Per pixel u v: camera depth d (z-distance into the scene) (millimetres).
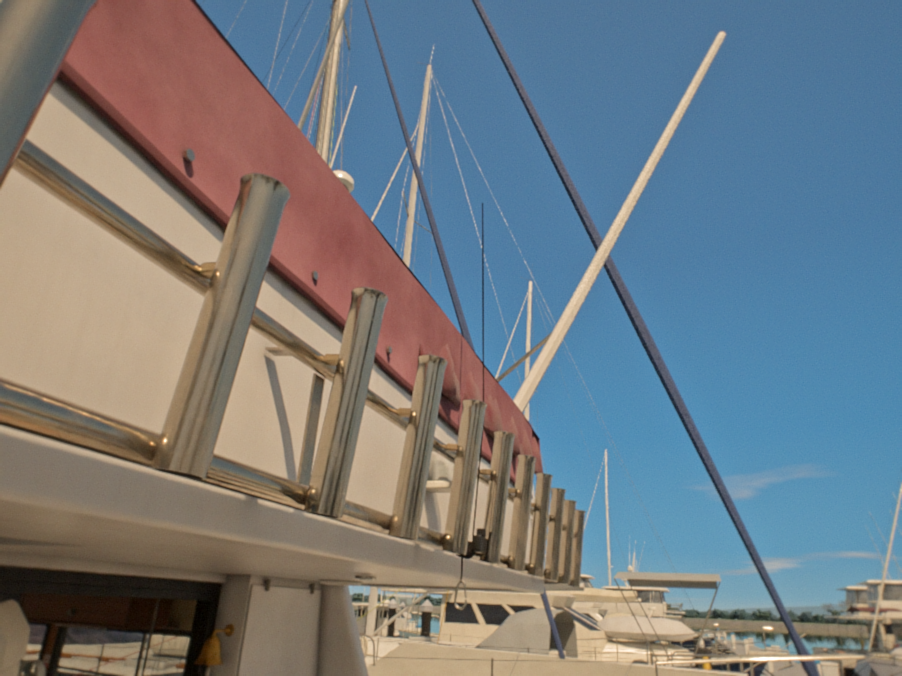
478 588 2624
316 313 1061
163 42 756
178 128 770
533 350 3038
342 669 2723
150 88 730
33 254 574
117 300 660
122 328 662
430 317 1565
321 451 764
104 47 670
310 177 1058
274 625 2481
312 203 1056
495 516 1414
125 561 1843
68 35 416
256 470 678
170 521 696
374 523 929
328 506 737
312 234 1047
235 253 592
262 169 928
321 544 987
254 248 600
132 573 2000
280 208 633
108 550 1357
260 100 941
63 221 609
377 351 1259
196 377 547
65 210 613
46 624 3353
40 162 465
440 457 1559
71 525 847
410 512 962
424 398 1028
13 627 1389
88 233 635
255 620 2373
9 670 1377
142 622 2883
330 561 1334
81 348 611
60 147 616
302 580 2710
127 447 516
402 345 1383
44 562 1723
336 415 776
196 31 817
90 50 653
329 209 1111
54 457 570
